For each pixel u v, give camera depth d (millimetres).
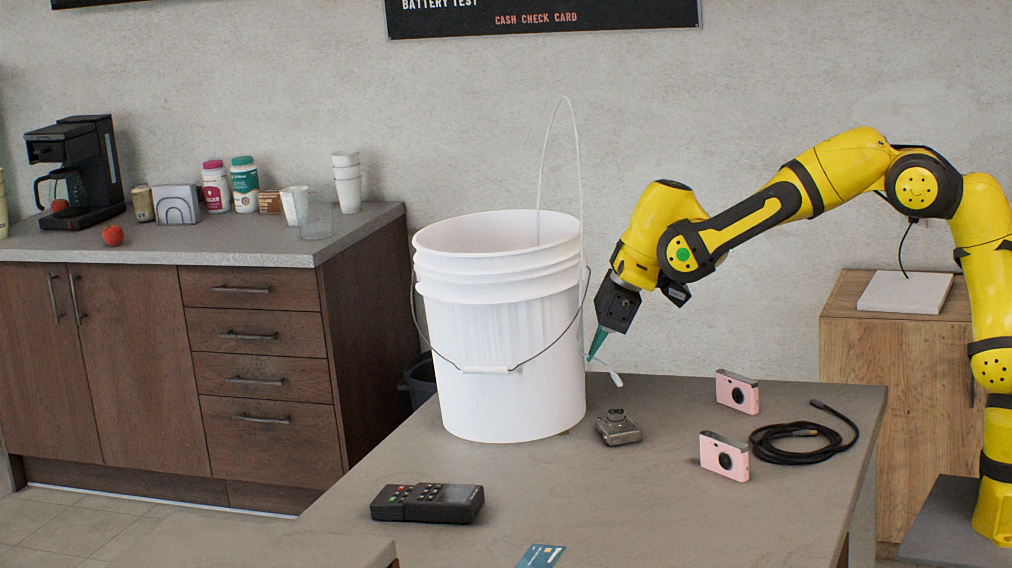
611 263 2396
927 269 3831
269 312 4026
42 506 4552
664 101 3972
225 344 4124
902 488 3578
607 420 2423
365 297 4163
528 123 4152
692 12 3850
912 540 2311
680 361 4207
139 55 4601
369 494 2284
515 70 4114
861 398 2478
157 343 4224
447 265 2360
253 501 4360
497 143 4210
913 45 3654
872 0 3658
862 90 3746
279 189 4400
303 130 4450
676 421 2462
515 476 2302
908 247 3833
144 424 4348
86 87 4726
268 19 4372
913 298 3540
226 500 4402
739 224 2239
